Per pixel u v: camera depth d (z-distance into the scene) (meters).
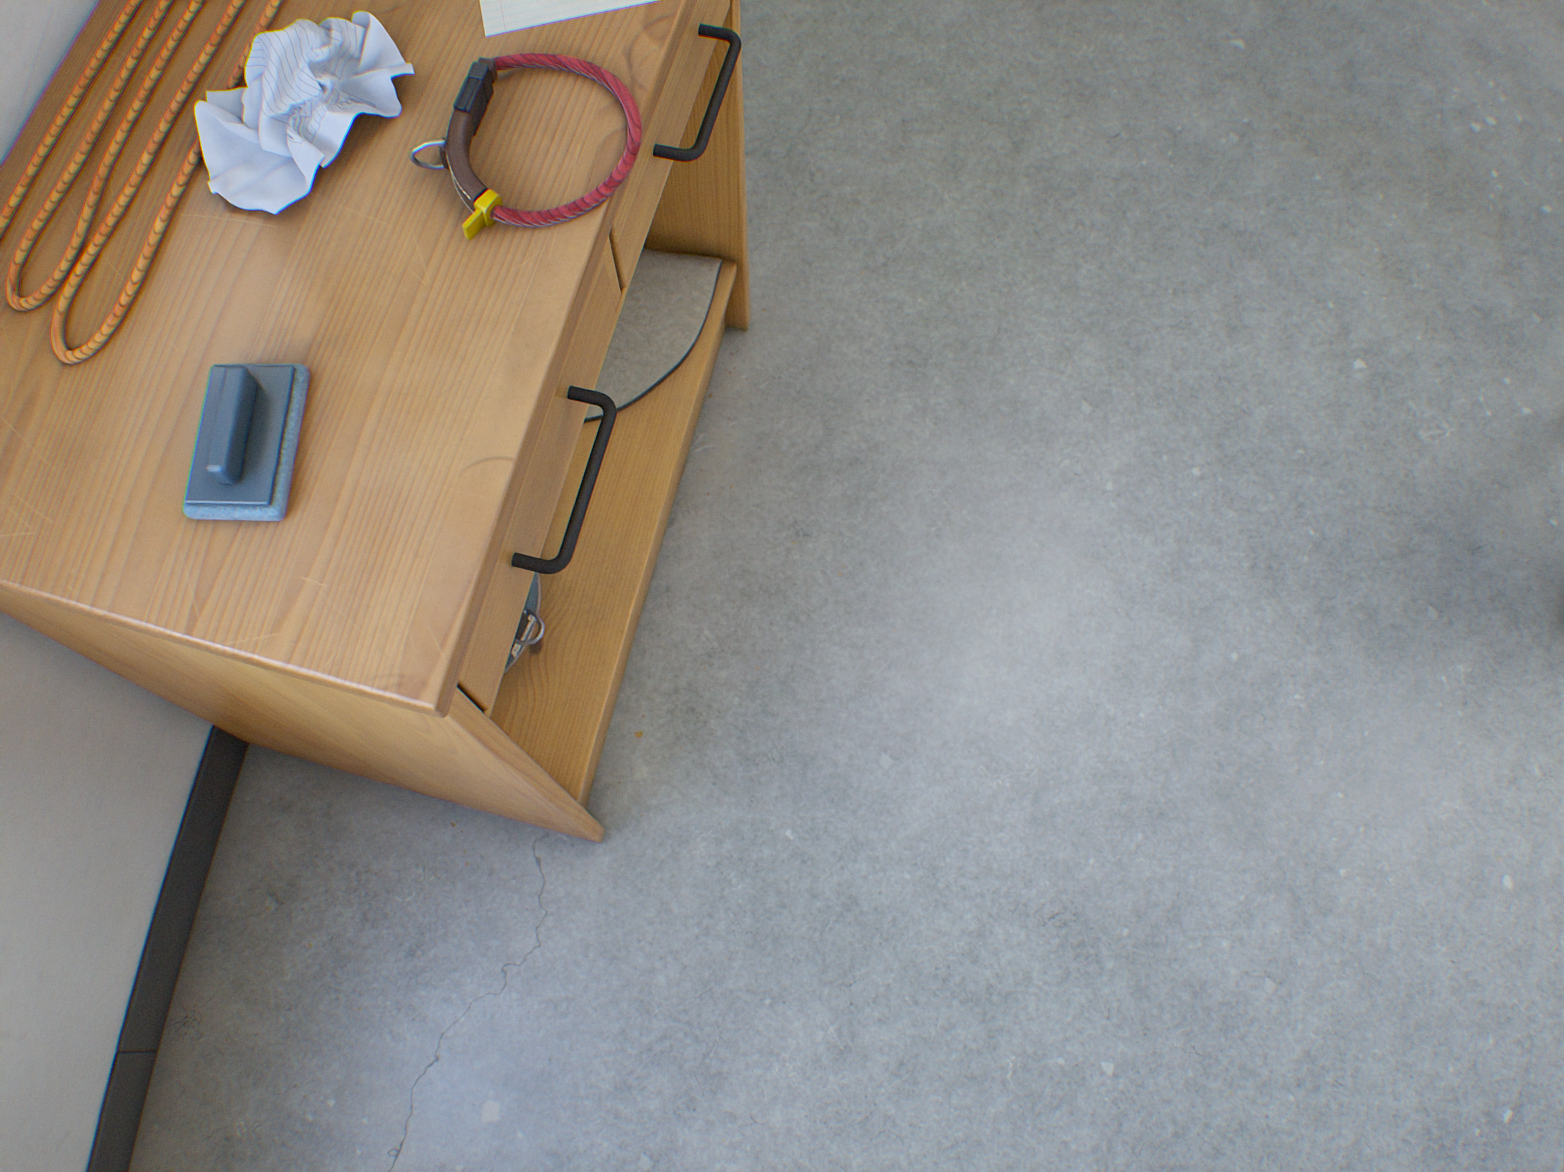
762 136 1.773
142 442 0.755
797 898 1.463
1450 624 1.574
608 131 0.826
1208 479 1.627
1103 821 1.494
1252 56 1.846
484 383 0.769
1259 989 1.436
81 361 0.770
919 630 1.560
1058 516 1.608
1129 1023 1.424
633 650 1.547
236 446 0.718
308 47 0.793
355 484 0.748
